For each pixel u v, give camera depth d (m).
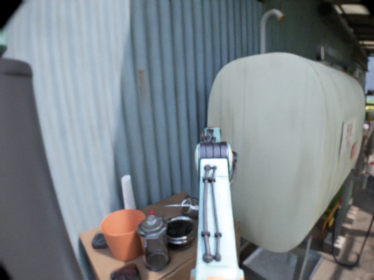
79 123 0.655
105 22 0.645
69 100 0.621
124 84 0.739
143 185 0.852
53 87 0.582
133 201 0.748
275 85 0.625
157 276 0.505
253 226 0.816
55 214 0.082
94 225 0.743
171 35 0.817
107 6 0.631
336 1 2.067
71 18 0.567
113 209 0.788
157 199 0.916
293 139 0.616
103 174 0.743
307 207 0.623
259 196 0.757
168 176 0.932
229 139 0.816
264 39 0.756
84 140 0.671
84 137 0.668
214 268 0.203
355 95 0.930
